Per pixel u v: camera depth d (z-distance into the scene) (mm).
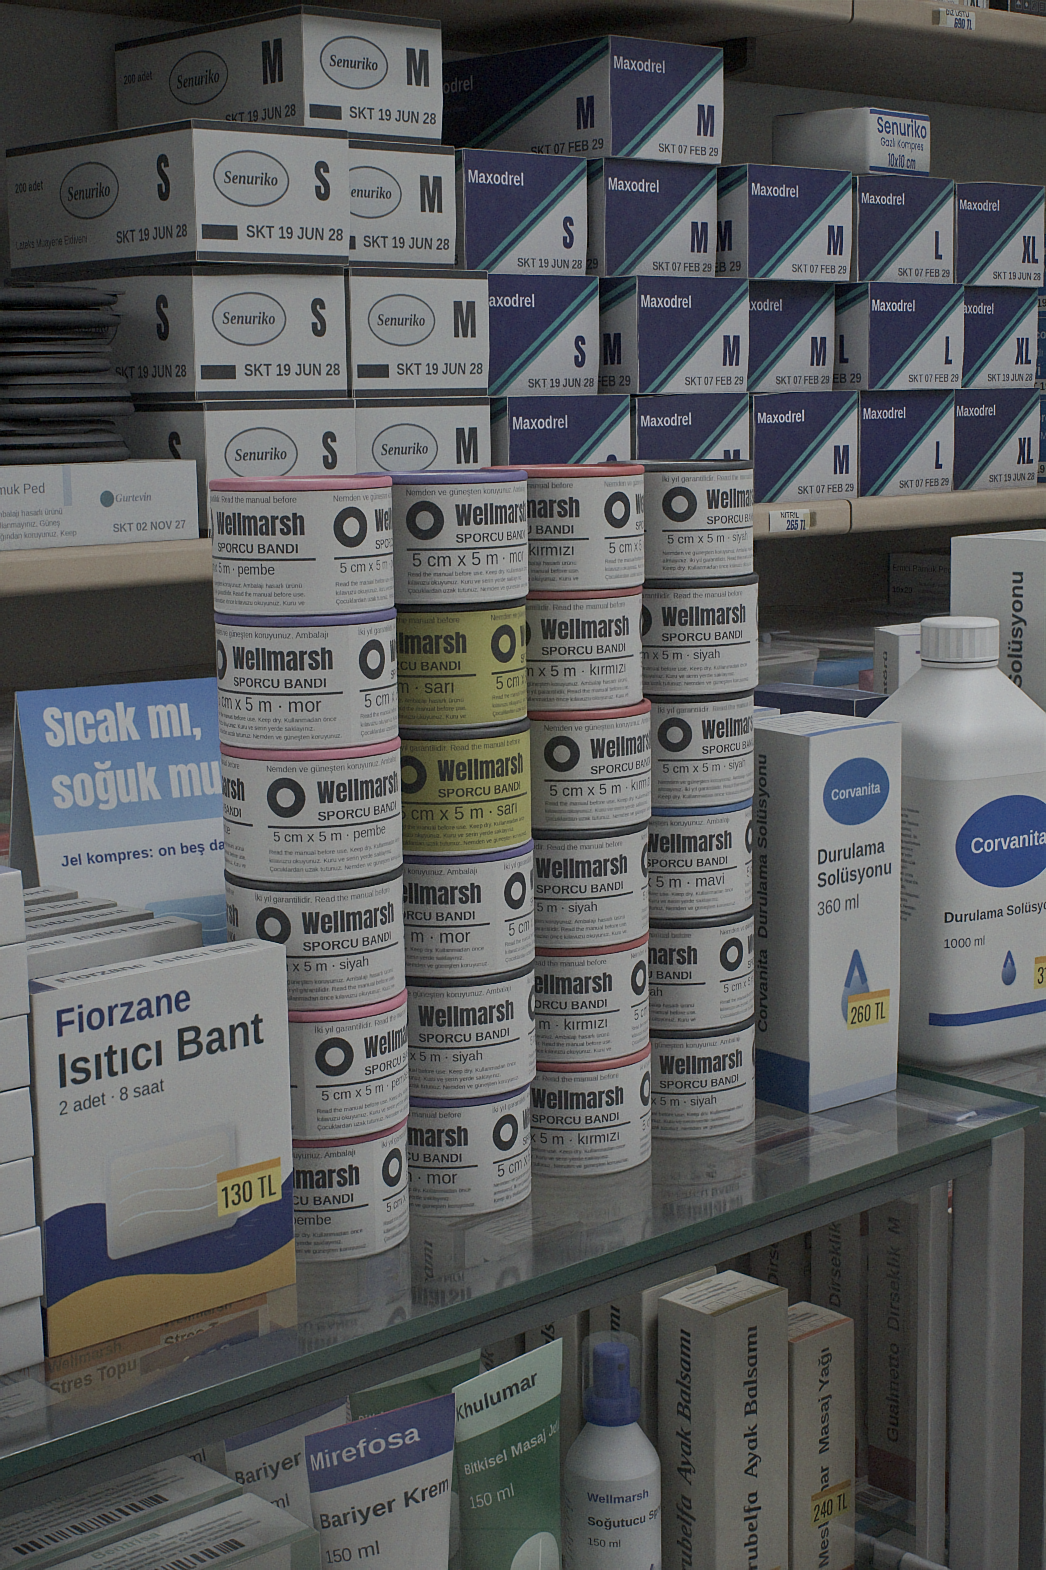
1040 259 2341
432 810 1025
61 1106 899
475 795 1026
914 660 1574
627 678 1088
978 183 2291
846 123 2190
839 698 1369
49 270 1809
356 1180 1000
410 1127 1052
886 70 2405
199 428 1701
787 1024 1202
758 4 2005
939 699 1265
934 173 2708
